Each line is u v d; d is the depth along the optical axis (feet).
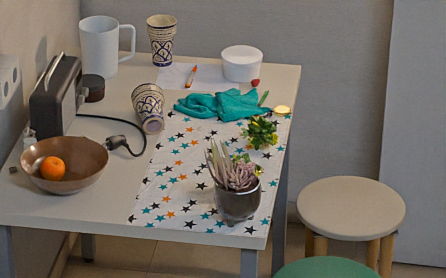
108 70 12.244
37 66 12.258
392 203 12.325
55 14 12.752
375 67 13.592
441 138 13.153
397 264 13.998
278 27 13.532
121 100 11.955
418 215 13.652
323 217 12.107
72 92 11.320
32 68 12.090
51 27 12.643
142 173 10.871
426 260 13.910
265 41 13.635
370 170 14.217
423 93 12.942
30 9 11.854
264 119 11.129
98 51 12.103
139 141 11.322
